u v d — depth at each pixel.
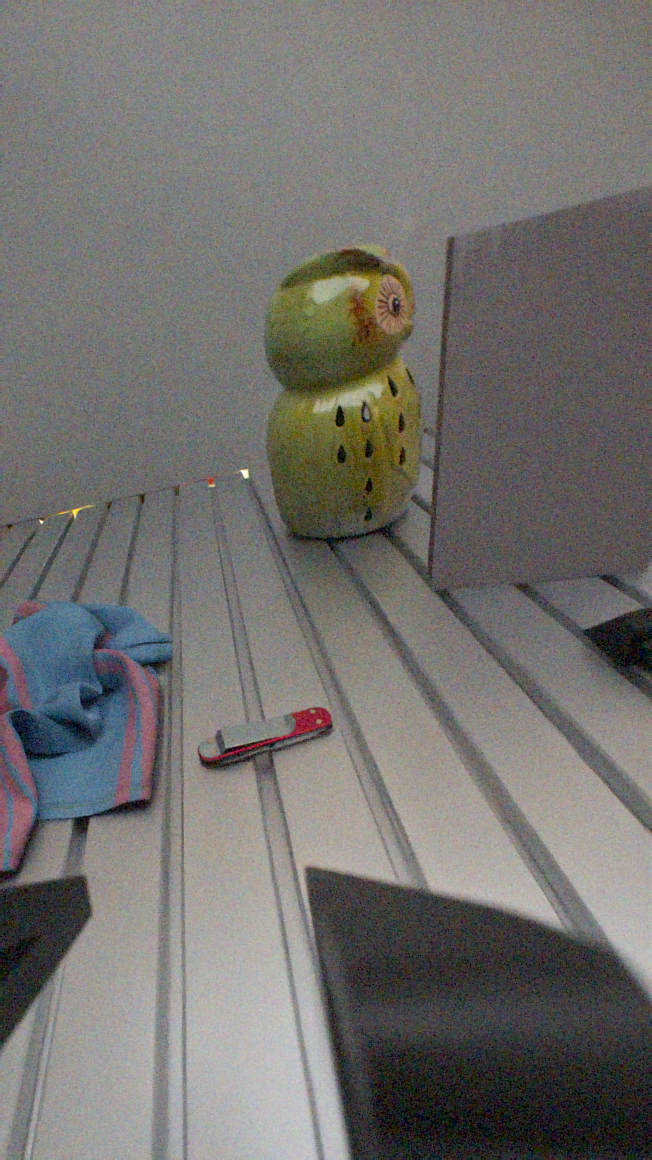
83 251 0.553
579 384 0.273
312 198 0.538
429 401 0.662
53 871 0.239
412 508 0.483
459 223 0.557
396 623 0.340
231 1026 0.173
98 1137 0.157
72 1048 0.178
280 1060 0.163
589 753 0.238
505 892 0.189
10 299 0.574
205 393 0.641
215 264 0.566
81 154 0.508
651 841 0.193
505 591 0.343
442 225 0.557
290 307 0.370
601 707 0.249
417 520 0.460
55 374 0.620
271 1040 0.168
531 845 0.209
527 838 0.211
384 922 0.051
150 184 0.524
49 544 0.621
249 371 0.630
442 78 0.492
